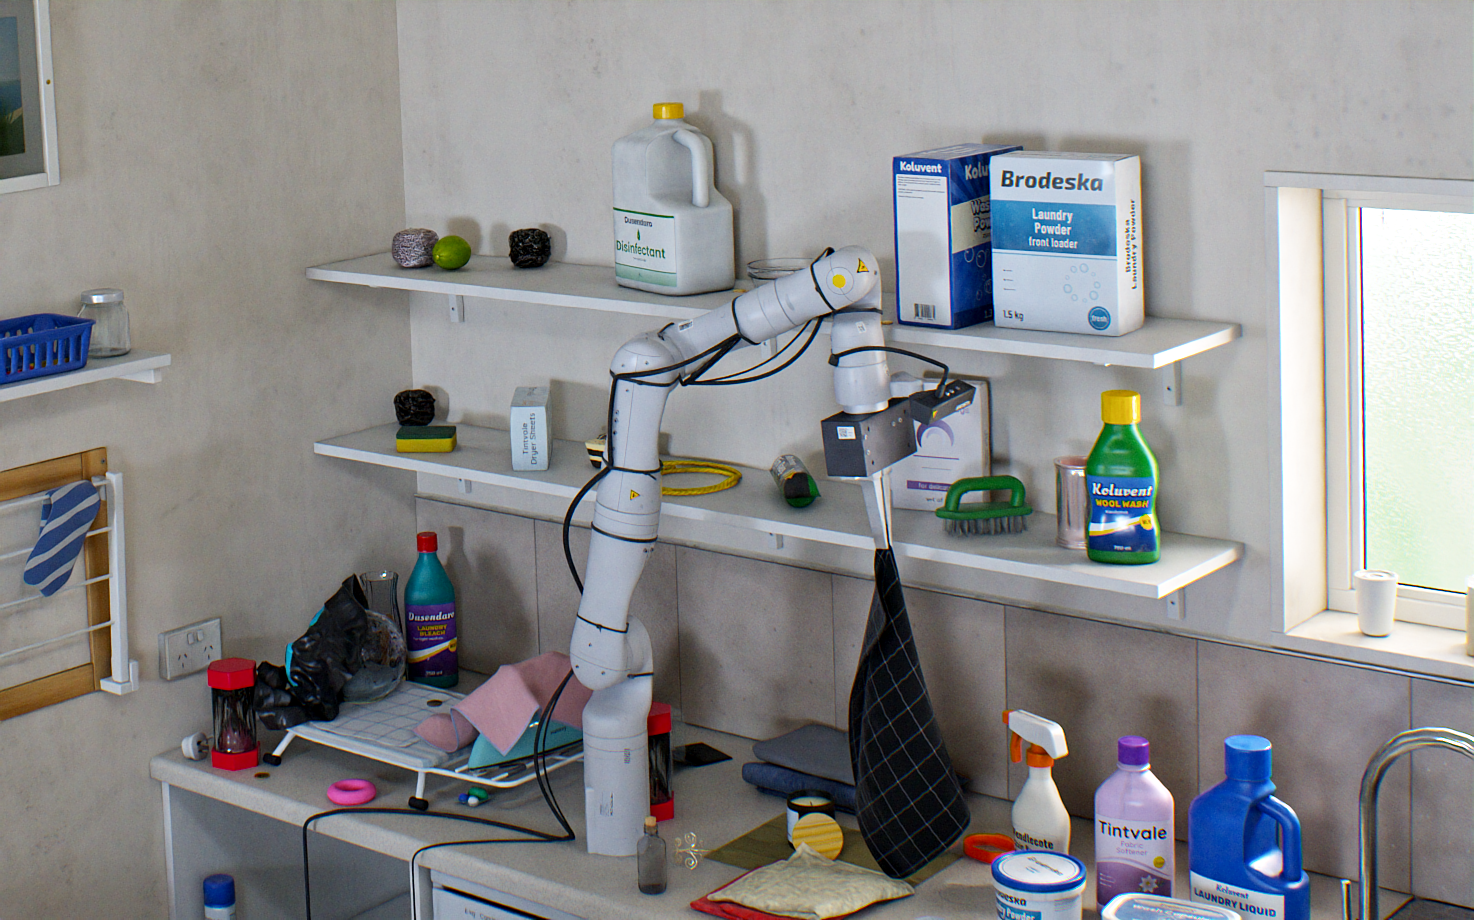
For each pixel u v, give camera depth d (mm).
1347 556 3432
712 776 3854
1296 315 3369
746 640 4002
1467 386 3325
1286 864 3079
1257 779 3095
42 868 3908
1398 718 3258
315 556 4324
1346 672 3304
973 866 3449
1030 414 3623
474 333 4377
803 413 3903
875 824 3400
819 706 3911
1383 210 3389
